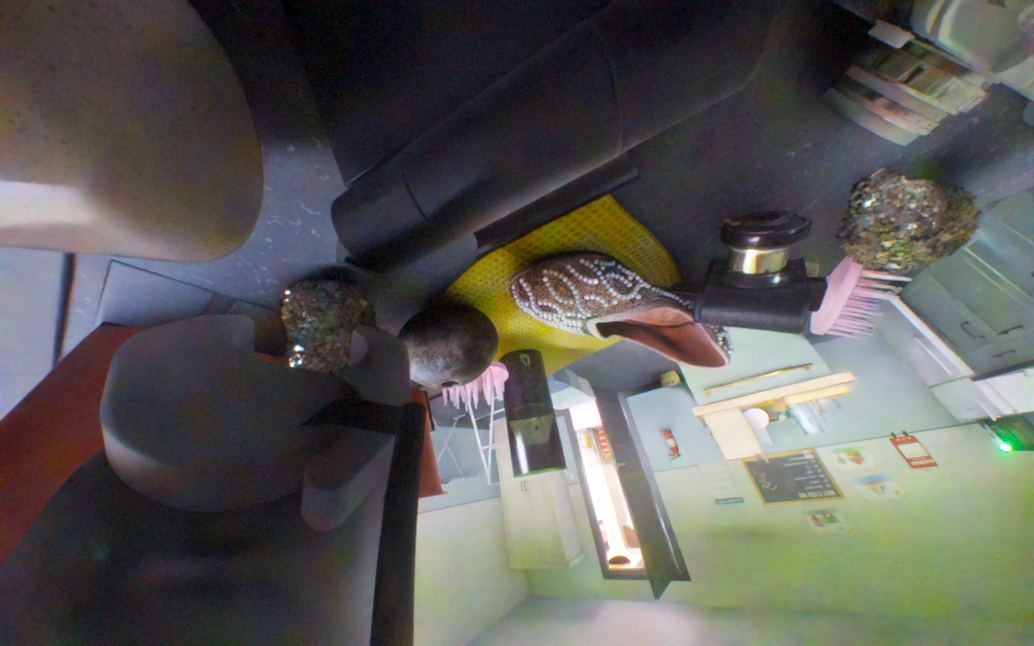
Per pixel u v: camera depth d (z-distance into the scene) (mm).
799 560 3017
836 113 155
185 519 54
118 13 61
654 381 4374
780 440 3384
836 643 2383
